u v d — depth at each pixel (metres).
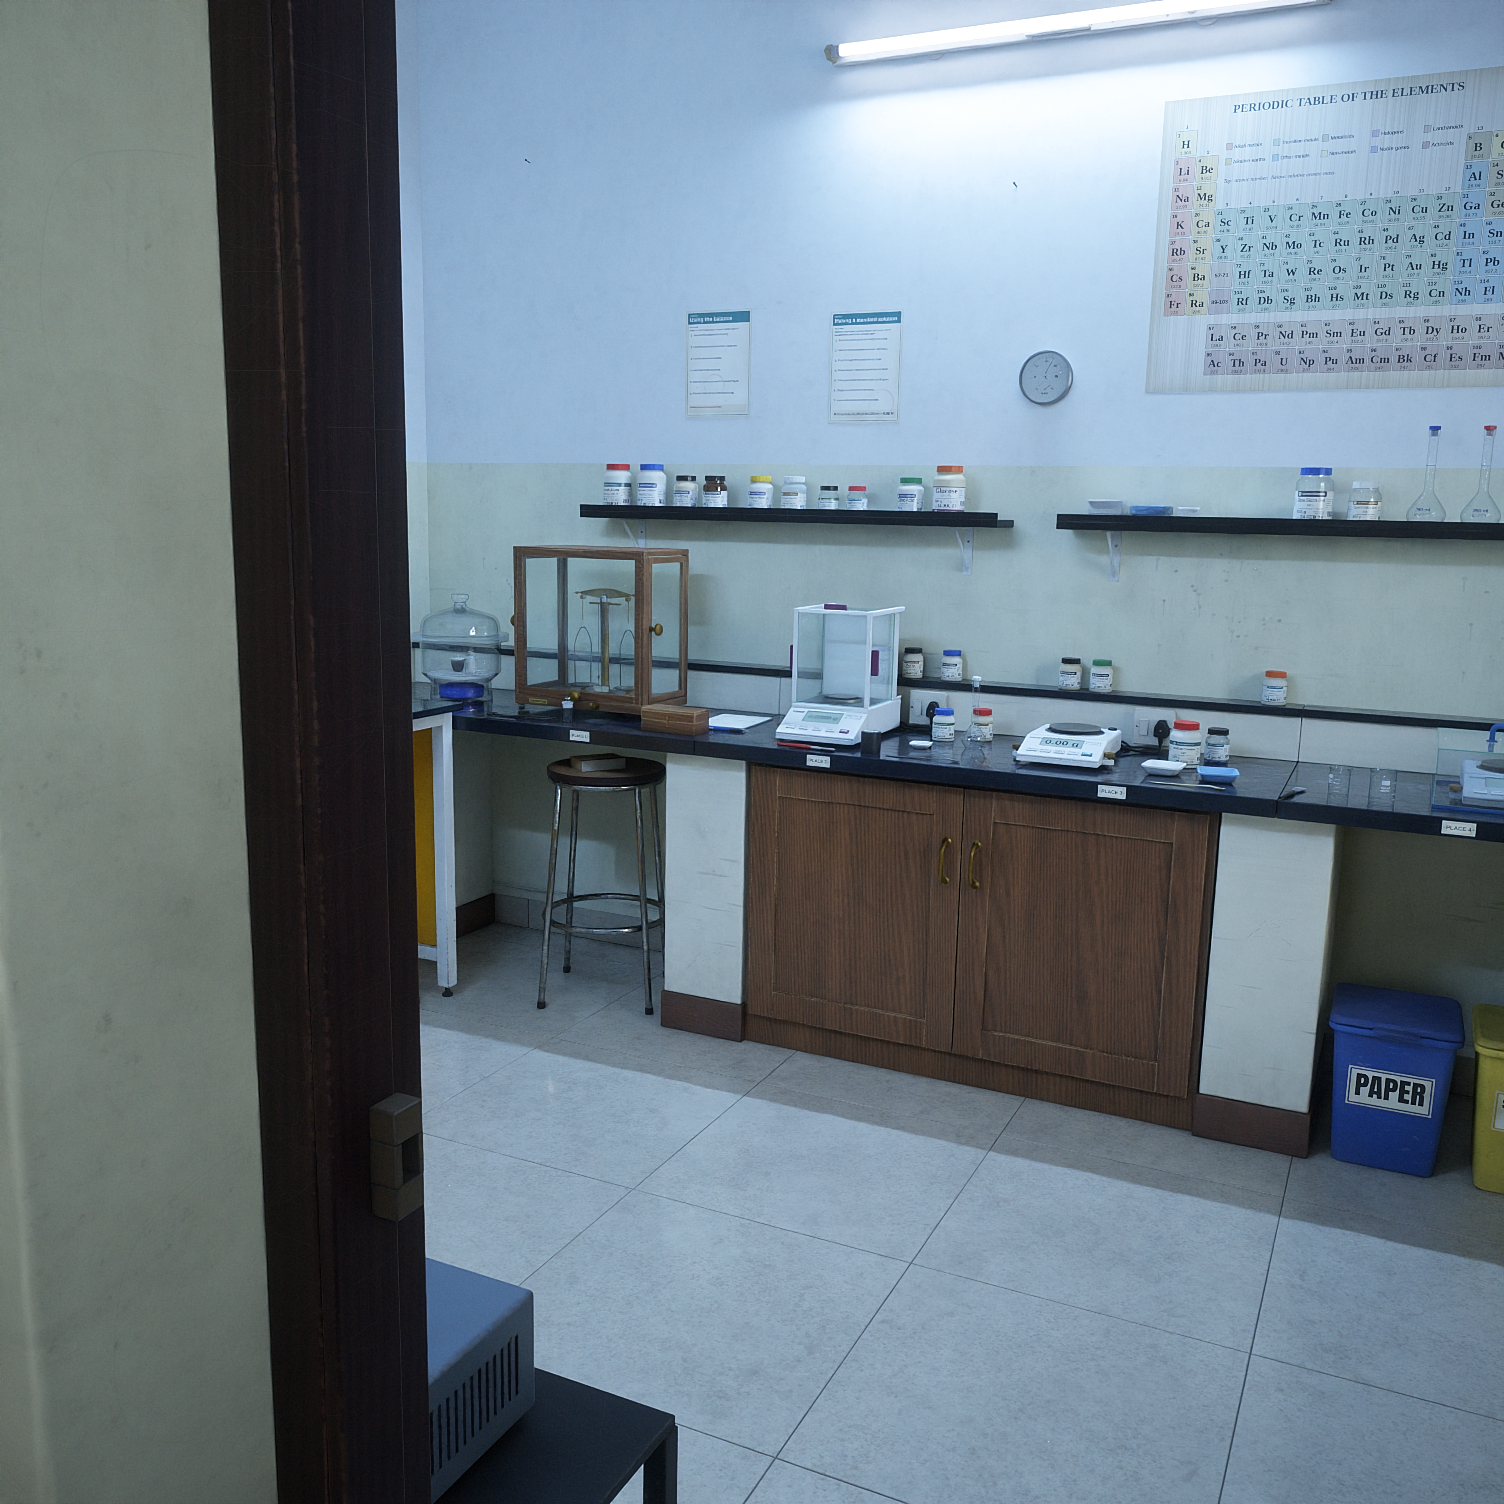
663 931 4.039
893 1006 3.394
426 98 4.215
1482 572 3.165
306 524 0.671
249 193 0.655
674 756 3.557
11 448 0.584
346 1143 0.739
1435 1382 2.235
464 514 4.387
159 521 0.655
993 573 3.666
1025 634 3.653
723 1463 2.012
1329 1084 3.403
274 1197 0.753
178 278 0.652
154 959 0.677
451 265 4.267
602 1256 2.560
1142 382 3.428
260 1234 0.761
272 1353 0.773
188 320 0.659
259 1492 0.780
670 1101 3.231
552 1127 3.085
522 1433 1.271
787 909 3.483
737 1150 2.992
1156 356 3.403
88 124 0.602
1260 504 3.351
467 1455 1.202
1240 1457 2.048
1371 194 3.147
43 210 0.586
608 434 4.114
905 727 3.670
